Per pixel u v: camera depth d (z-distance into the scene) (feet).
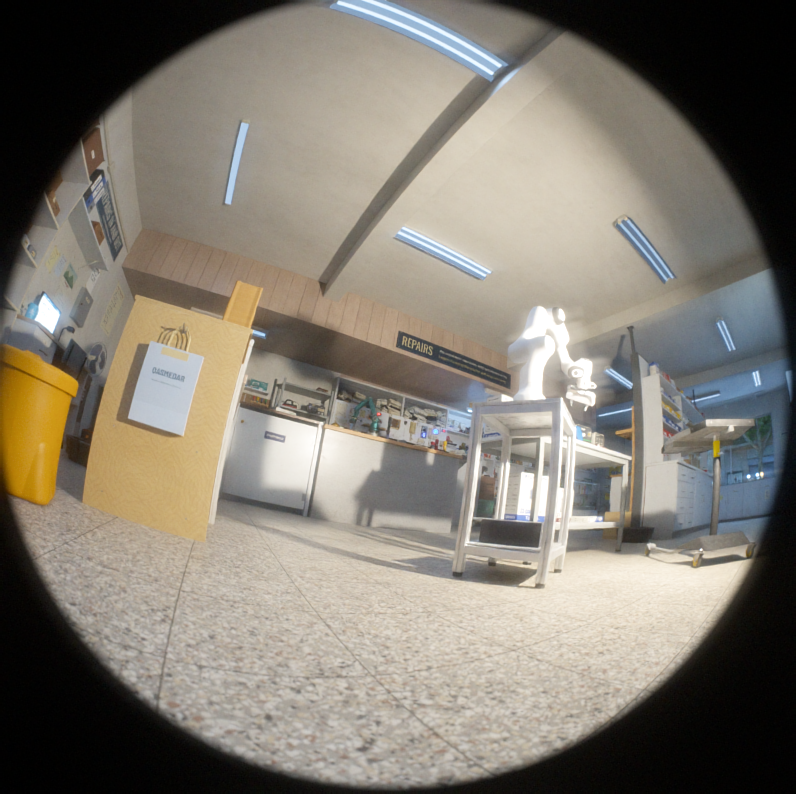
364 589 3.074
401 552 6.019
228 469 9.408
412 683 1.274
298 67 5.609
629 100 4.659
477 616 2.490
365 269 14.041
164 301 14.041
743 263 7.352
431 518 11.907
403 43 4.906
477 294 14.501
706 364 14.912
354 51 5.195
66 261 6.588
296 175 9.389
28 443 1.813
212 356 3.884
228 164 8.810
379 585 3.327
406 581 3.681
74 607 0.878
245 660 1.189
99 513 2.695
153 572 1.880
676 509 9.274
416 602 2.831
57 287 6.554
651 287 10.989
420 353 16.873
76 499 2.729
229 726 0.652
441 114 6.828
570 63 4.026
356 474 11.028
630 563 4.982
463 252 12.099
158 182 9.203
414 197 9.081
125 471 3.113
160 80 5.102
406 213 9.766
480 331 17.522
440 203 9.990
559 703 0.971
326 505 10.371
